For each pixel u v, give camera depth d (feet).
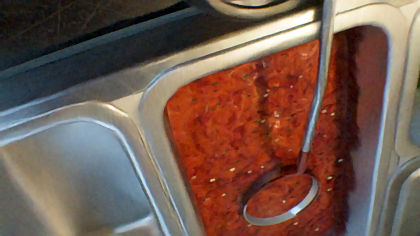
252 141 1.136
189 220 1.025
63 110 0.734
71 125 1.352
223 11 0.442
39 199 1.503
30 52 0.778
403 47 0.879
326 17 0.751
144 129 0.811
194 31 0.779
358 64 1.018
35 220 1.489
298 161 1.049
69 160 1.437
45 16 0.745
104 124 0.780
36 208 1.505
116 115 0.774
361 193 1.279
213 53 0.760
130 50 0.773
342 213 1.484
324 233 1.568
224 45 0.759
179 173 0.917
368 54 0.960
